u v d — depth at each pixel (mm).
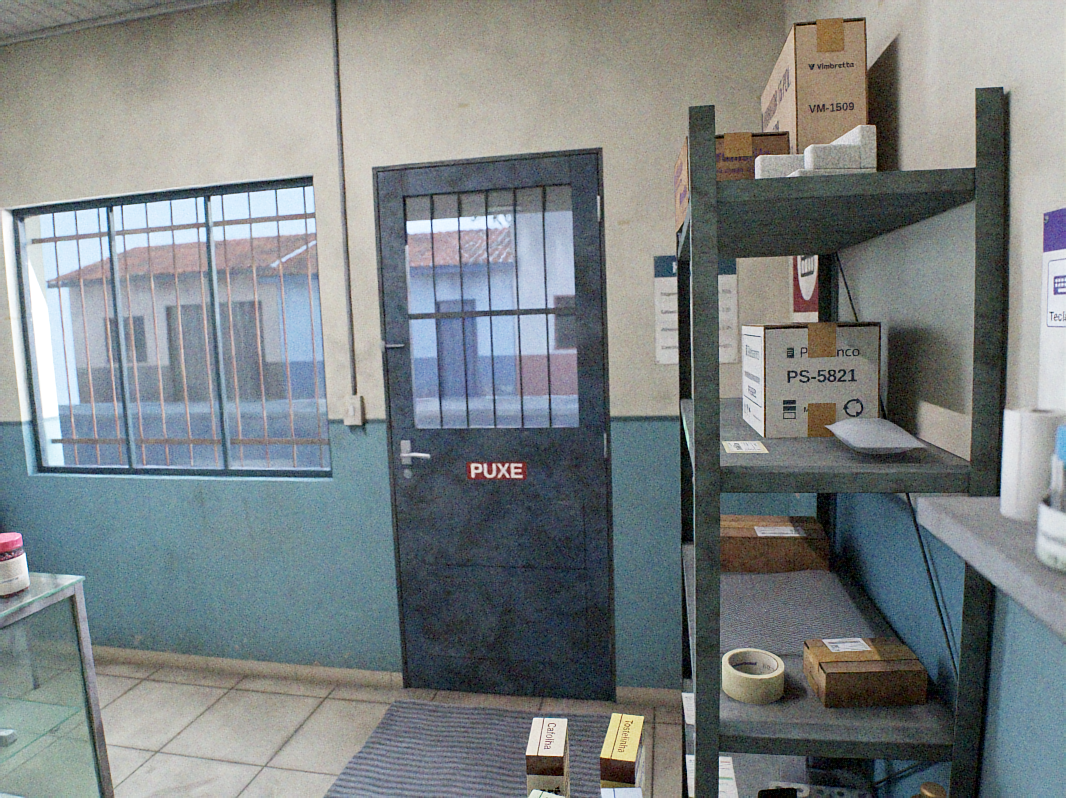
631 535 2522
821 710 1008
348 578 2755
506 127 2442
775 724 980
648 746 2322
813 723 976
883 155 1297
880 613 1366
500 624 2655
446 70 2458
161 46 2654
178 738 2426
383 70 2500
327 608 2788
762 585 1504
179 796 2104
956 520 479
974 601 876
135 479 2894
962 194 855
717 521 927
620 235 2411
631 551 2529
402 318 2595
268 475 2830
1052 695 732
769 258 2328
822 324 1137
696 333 905
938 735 926
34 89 2785
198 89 2644
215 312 2800
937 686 1066
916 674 1000
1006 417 481
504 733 2423
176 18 2629
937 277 1057
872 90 1346
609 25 2338
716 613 941
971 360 943
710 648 948
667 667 2553
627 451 2491
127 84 2700
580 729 2430
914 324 1163
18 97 2804
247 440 2933
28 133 2813
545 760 858
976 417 852
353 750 2350
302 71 2558
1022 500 468
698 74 2304
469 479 2617
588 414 2506
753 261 2339
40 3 2508
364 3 2486
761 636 1261
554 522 2570
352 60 2518
